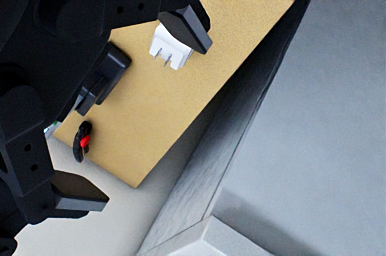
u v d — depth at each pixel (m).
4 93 0.094
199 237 0.436
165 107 0.551
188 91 0.502
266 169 0.527
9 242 0.137
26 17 0.098
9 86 0.096
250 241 0.450
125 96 0.575
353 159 0.599
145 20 0.126
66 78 0.120
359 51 0.723
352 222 0.547
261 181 0.516
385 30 0.788
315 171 0.560
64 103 0.125
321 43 0.689
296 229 0.506
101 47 0.125
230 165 0.516
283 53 0.654
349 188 0.571
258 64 0.819
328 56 0.681
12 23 0.067
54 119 0.125
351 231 0.539
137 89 0.548
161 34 0.402
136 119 0.610
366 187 0.585
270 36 0.914
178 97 0.521
